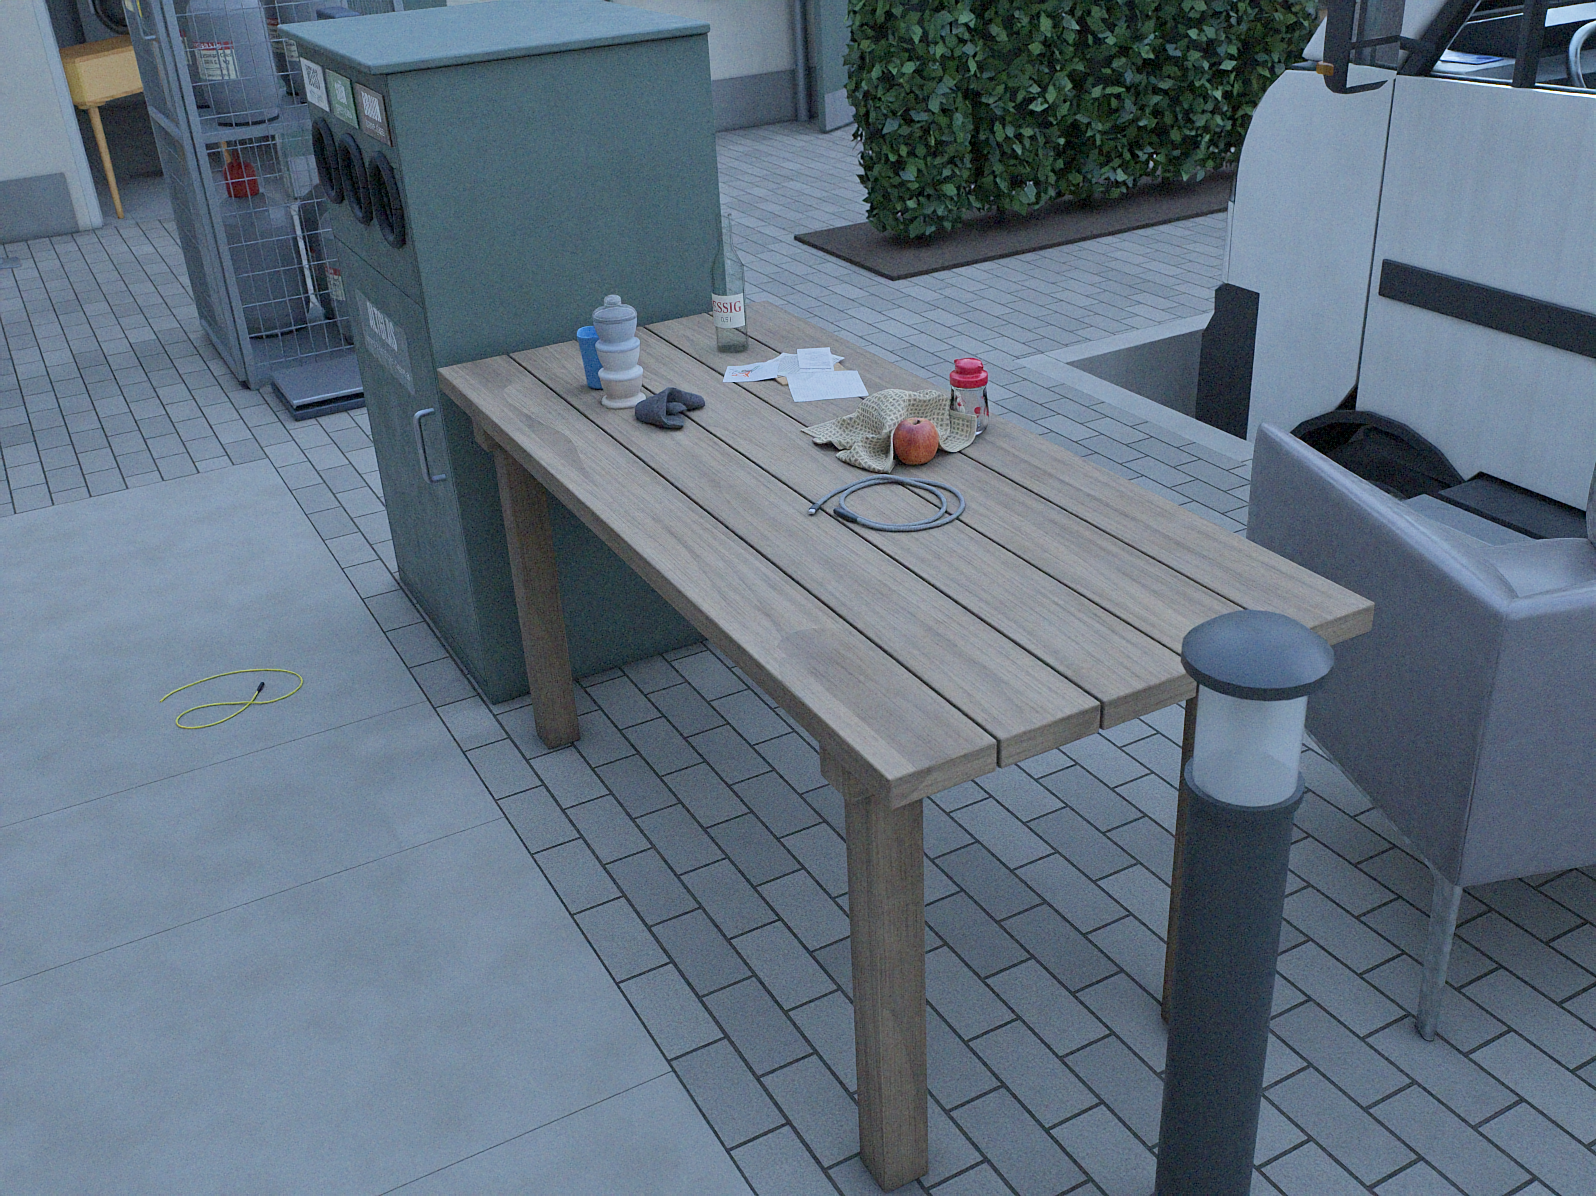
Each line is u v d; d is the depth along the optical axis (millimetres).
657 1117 2194
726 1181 2086
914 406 2360
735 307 2786
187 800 2977
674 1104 2214
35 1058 2368
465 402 2718
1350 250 4156
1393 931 2460
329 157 3139
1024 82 5989
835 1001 2386
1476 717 1975
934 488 2218
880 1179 2053
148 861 2807
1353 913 2504
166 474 4499
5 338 5824
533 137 2801
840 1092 2218
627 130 2881
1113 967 2421
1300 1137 2101
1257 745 1539
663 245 3008
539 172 2832
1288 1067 2215
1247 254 4500
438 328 2856
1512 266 3726
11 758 3148
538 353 2889
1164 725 3029
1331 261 4225
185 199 5510
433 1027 2382
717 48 8523
